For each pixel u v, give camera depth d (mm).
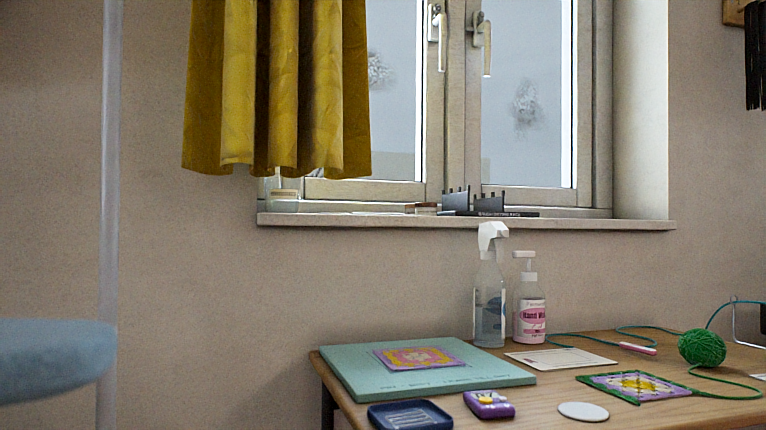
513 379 667
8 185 731
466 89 1185
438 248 956
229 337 829
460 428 525
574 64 1303
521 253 931
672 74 1157
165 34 804
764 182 1252
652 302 1127
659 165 1171
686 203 1165
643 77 1220
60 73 755
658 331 1046
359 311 903
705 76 1191
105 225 600
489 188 1202
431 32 1140
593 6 1312
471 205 1232
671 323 1145
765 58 1163
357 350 812
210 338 819
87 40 768
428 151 1150
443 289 958
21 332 299
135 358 783
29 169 740
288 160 692
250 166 734
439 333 954
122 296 778
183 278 807
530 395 632
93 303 765
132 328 782
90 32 769
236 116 664
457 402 604
